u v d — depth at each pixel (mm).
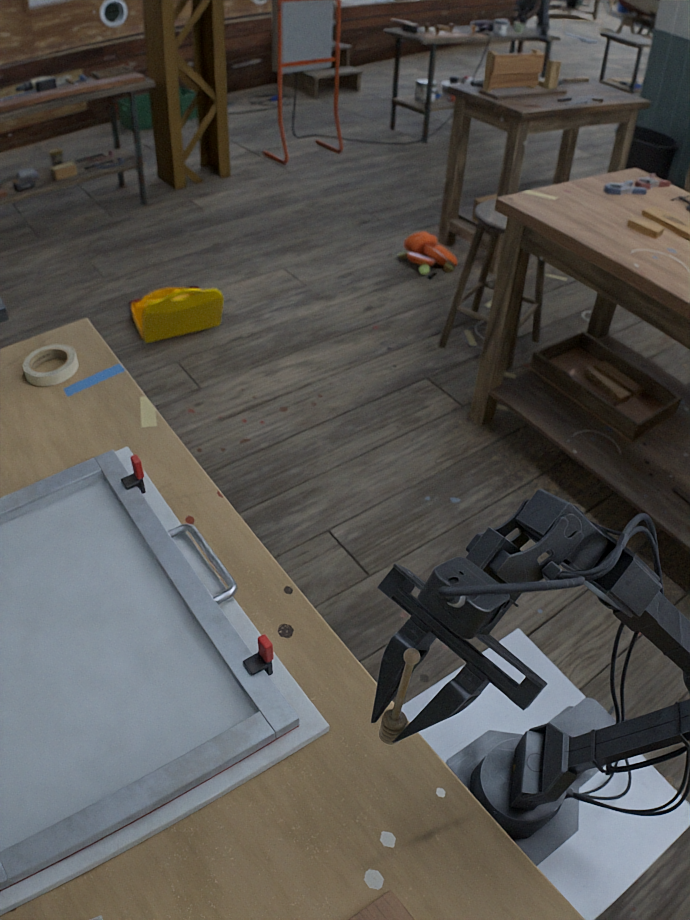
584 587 2065
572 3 11964
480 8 7763
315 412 2614
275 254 3526
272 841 716
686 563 2139
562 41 9402
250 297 3202
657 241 1882
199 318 2867
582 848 869
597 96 3198
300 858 703
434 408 2657
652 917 1351
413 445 2501
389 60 7223
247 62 5898
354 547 2154
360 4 6345
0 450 1149
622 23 10839
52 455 1145
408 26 4489
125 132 5067
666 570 2117
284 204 4003
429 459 2452
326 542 2164
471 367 2861
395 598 543
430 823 736
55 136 5130
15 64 4489
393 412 2630
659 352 3034
